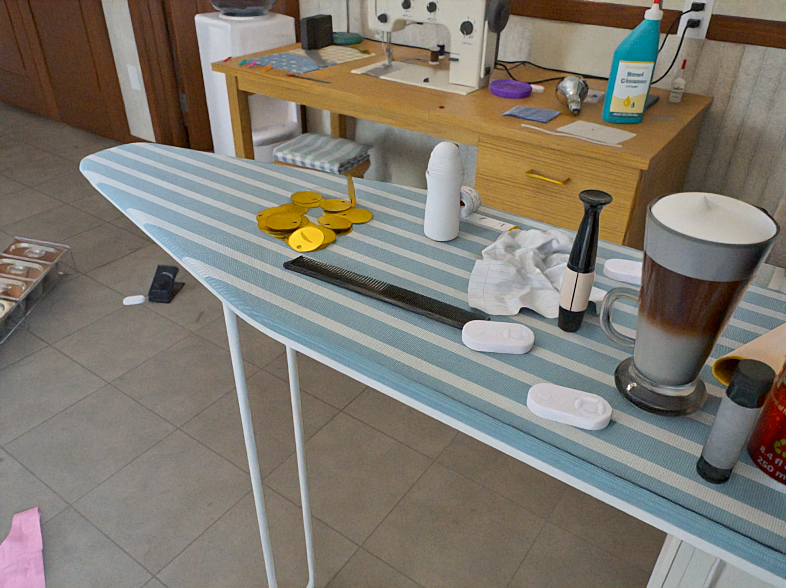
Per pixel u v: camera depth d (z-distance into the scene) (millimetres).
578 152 1326
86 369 1840
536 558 1347
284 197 758
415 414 1710
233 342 815
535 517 1436
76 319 2049
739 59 1591
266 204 741
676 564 969
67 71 3420
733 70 1609
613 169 1311
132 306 2119
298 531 1392
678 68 1680
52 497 1455
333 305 564
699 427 444
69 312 2082
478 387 475
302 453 1048
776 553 361
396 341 521
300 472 1073
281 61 1883
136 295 2176
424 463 1564
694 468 412
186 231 679
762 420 405
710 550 389
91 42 3184
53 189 2911
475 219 715
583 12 1744
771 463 399
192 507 1440
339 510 1441
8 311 1893
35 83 3666
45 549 1341
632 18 1680
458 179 632
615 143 1320
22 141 3439
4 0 3471
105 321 2043
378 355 505
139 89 3096
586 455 419
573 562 1341
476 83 1649
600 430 439
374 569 1318
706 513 382
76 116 3567
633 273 602
